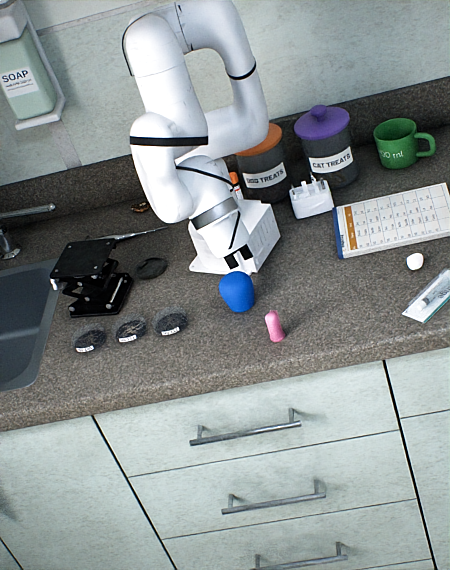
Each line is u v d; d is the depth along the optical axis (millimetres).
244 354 1478
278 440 1592
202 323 1569
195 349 1522
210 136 1521
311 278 1580
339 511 1713
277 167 1748
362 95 1815
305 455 1615
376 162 1804
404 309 1454
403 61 1769
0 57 1691
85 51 1769
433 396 1517
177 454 1620
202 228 1430
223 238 1428
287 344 1468
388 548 1779
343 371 1485
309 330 1479
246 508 1650
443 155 1757
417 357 1463
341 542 1770
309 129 1712
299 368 1449
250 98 1479
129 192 1947
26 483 1678
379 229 1616
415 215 1618
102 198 1957
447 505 1693
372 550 1784
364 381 1499
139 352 1557
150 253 1780
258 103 1492
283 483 1663
